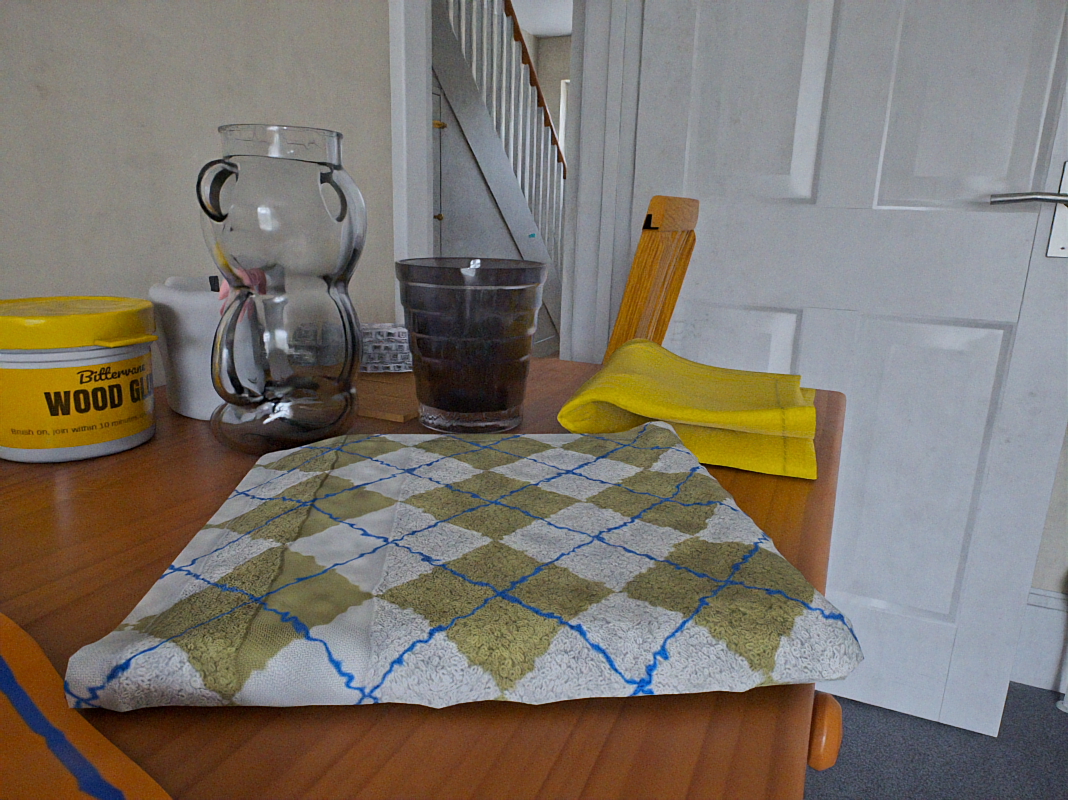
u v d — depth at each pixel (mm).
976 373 1276
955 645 1385
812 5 1251
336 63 628
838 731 326
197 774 155
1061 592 1521
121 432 346
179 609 195
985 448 1296
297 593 195
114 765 152
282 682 170
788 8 1266
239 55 534
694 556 223
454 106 3521
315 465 297
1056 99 1145
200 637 175
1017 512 1293
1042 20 1133
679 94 1366
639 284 1004
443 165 3499
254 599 191
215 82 518
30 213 415
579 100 1624
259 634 176
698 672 178
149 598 205
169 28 479
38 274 423
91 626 207
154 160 482
